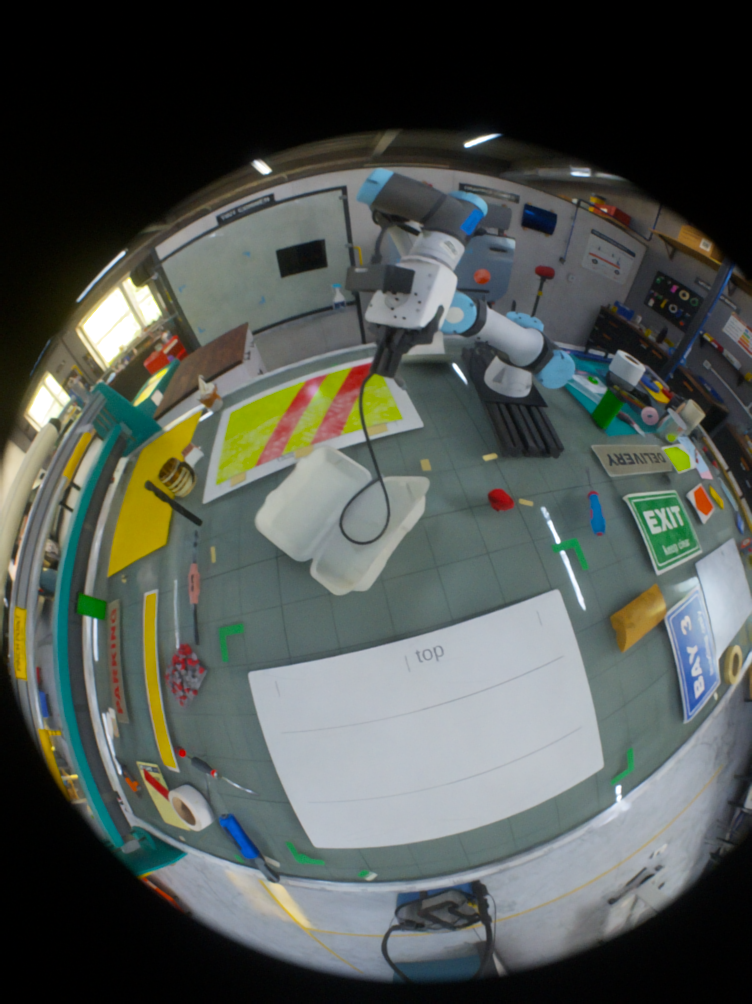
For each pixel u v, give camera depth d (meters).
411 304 0.202
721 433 1.028
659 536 0.467
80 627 0.281
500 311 1.927
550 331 2.182
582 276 1.321
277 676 0.374
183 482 0.477
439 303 0.203
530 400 0.549
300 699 0.363
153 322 1.726
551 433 0.520
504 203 0.619
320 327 1.754
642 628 0.380
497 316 0.289
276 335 1.647
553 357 0.338
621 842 0.649
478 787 0.313
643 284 1.050
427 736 0.348
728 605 0.404
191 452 0.510
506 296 1.731
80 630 0.278
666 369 0.814
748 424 0.809
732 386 0.834
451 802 0.302
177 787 0.255
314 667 0.383
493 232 0.974
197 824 0.188
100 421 0.380
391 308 0.213
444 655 0.395
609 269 1.104
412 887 0.215
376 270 0.146
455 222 0.120
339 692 0.371
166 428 0.640
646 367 0.876
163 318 1.813
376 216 0.140
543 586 0.448
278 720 0.347
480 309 0.268
